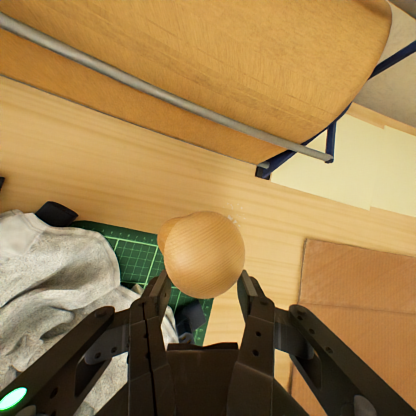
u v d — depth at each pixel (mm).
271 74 151
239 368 67
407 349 407
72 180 235
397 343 399
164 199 268
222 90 160
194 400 66
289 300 337
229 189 302
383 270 399
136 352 75
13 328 190
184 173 278
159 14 126
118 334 101
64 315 210
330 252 358
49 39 130
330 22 144
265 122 188
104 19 129
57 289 196
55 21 135
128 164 254
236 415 55
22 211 222
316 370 98
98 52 148
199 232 124
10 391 71
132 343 79
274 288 328
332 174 369
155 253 261
